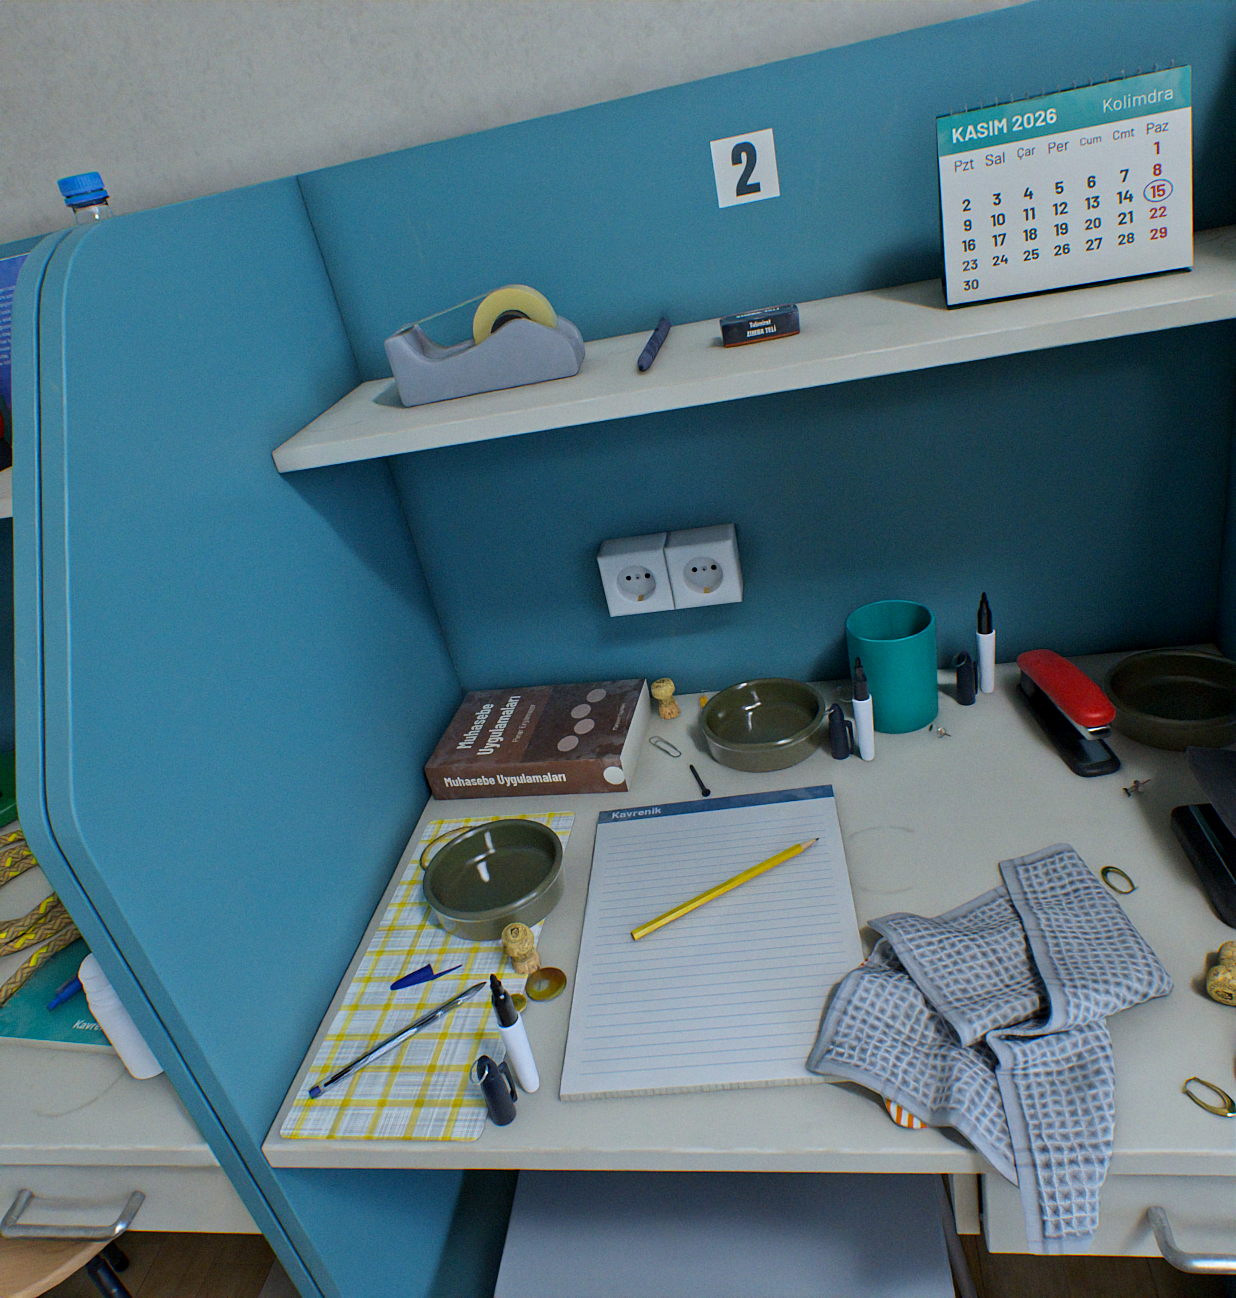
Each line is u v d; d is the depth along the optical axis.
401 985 0.782
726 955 0.740
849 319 0.782
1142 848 0.757
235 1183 0.711
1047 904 0.716
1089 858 0.759
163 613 0.648
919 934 0.697
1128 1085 0.597
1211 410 0.866
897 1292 0.797
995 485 0.925
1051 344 0.670
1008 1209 0.621
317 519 0.853
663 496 0.977
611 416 0.737
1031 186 0.705
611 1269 0.859
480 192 0.865
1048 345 0.670
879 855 0.808
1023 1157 0.569
